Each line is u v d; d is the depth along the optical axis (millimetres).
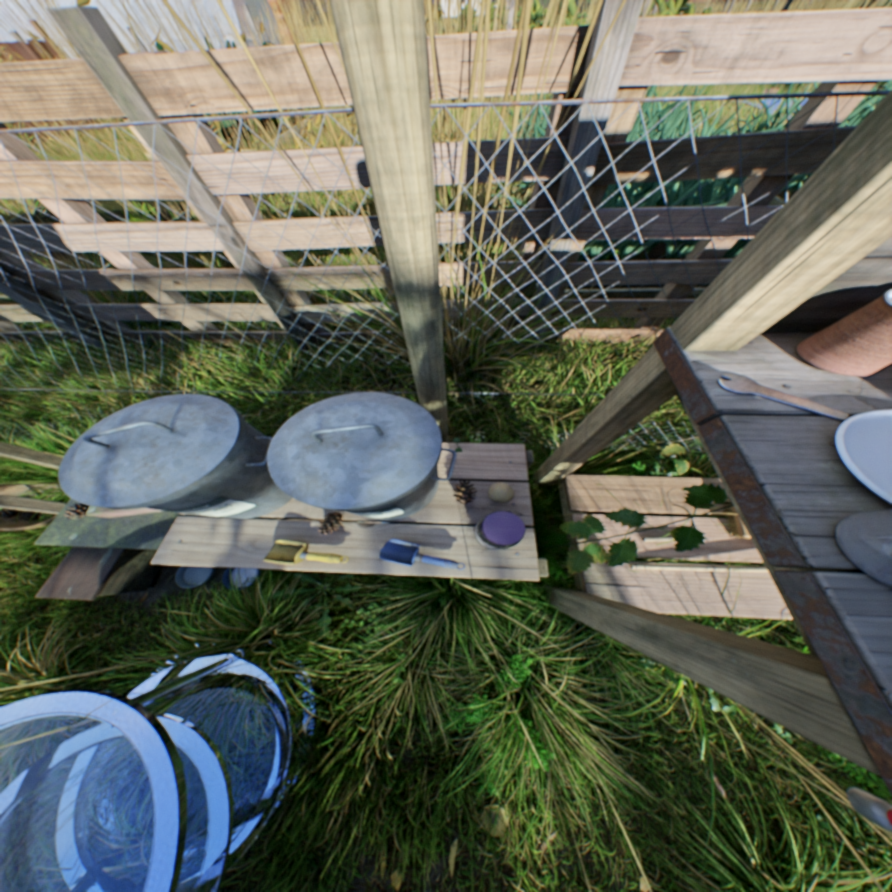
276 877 608
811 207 229
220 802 495
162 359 1517
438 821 624
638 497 869
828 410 292
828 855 599
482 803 659
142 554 914
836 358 309
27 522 1048
